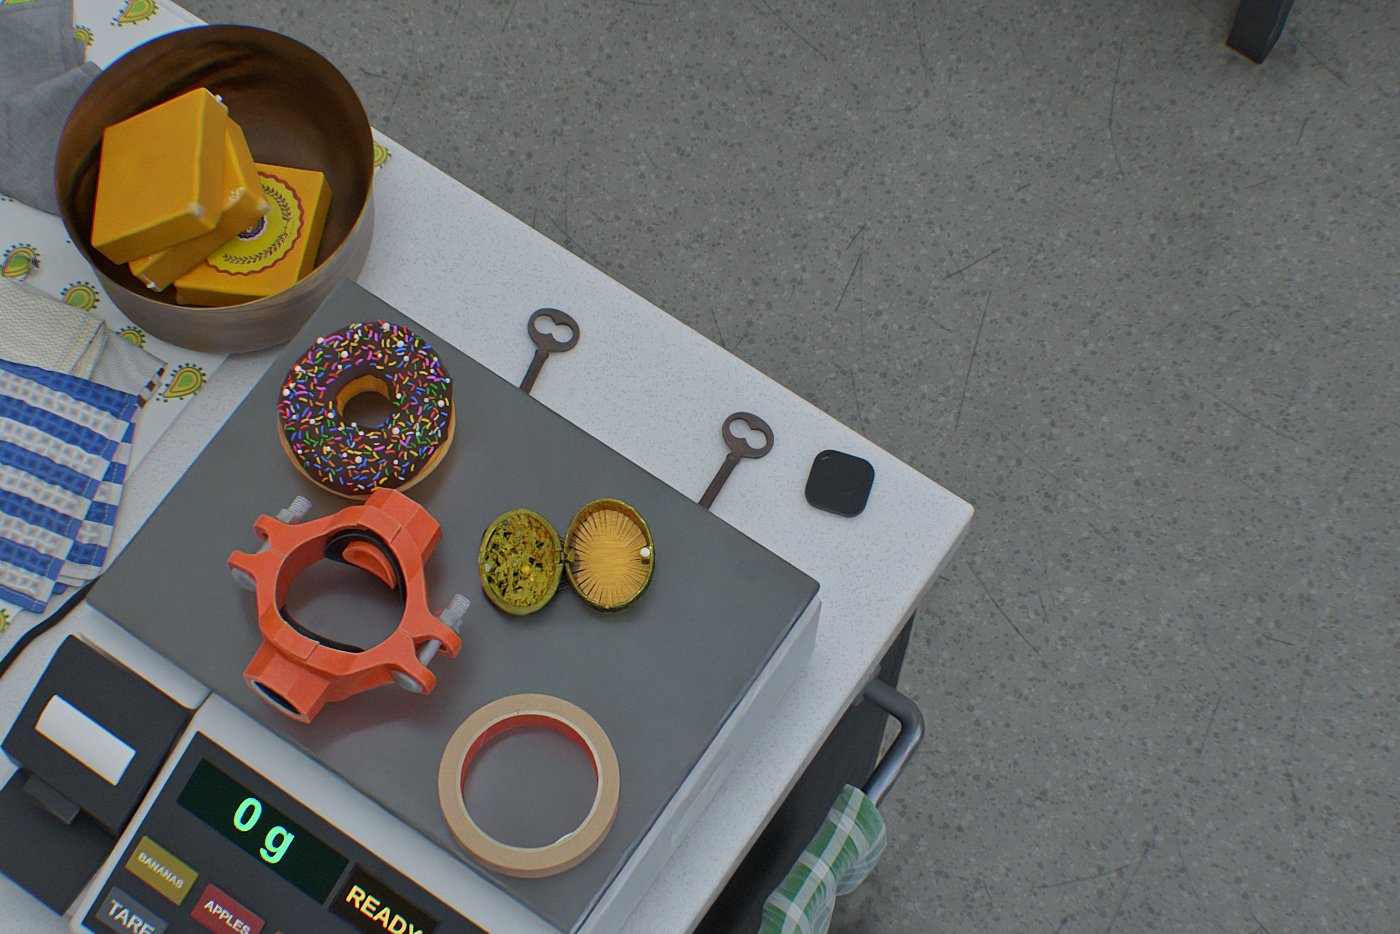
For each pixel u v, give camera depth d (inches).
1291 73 115.50
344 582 62.31
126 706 62.15
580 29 115.65
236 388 69.57
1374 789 103.81
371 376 62.89
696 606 62.25
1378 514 108.04
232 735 61.85
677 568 62.58
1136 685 105.22
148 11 73.54
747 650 61.88
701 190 112.89
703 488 68.78
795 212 112.59
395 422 61.95
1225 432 109.25
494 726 60.54
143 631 61.78
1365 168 113.86
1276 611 106.45
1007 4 116.50
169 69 69.88
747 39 115.62
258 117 71.67
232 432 63.64
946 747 104.16
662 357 70.11
